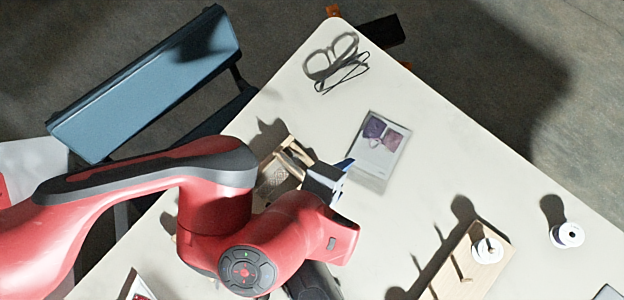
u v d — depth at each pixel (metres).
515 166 1.240
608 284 1.192
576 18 2.127
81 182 0.712
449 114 1.262
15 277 0.680
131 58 2.056
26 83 2.027
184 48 1.225
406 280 1.182
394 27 1.851
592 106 2.056
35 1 2.093
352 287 1.177
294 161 1.231
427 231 1.205
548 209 1.222
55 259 0.700
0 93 2.017
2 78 2.029
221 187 0.766
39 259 0.690
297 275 1.011
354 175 1.228
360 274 1.183
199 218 0.780
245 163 0.777
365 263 1.188
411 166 1.235
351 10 2.117
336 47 1.291
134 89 1.218
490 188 1.228
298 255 0.777
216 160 0.759
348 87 1.271
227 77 2.049
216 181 0.761
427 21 2.114
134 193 0.733
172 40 1.199
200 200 0.772
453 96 2.053
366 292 1.175
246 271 0.738
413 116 1.260
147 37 2.075
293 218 0.804
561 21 2.124
